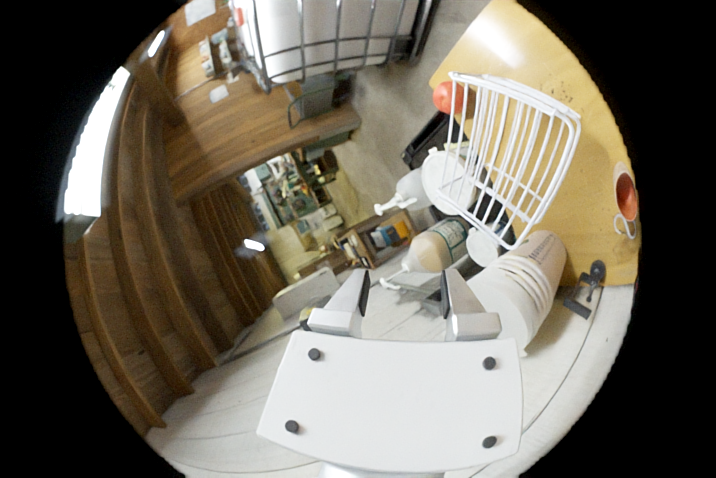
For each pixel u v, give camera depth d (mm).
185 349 1069
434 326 561
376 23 765
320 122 2295
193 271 1503
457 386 60
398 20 749
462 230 681
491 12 140
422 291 807
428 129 675
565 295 297
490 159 406
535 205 344
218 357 1367
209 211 2664
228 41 2087
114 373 297
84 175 286
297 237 6007
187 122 1950
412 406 59
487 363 62
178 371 731
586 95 94
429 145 679
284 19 563
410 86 1417
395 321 730
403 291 991
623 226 117
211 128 2019
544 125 236
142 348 672
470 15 545
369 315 919
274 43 687
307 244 5898
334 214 6293
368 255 1893
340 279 2426
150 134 1470
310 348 87
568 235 281
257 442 325
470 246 588
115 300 600
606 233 175
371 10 645
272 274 4652
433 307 608
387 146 2232
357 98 2194
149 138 1451
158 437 230
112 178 708
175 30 1156
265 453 280
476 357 66
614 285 156
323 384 72
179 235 1502
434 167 527
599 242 199
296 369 79
